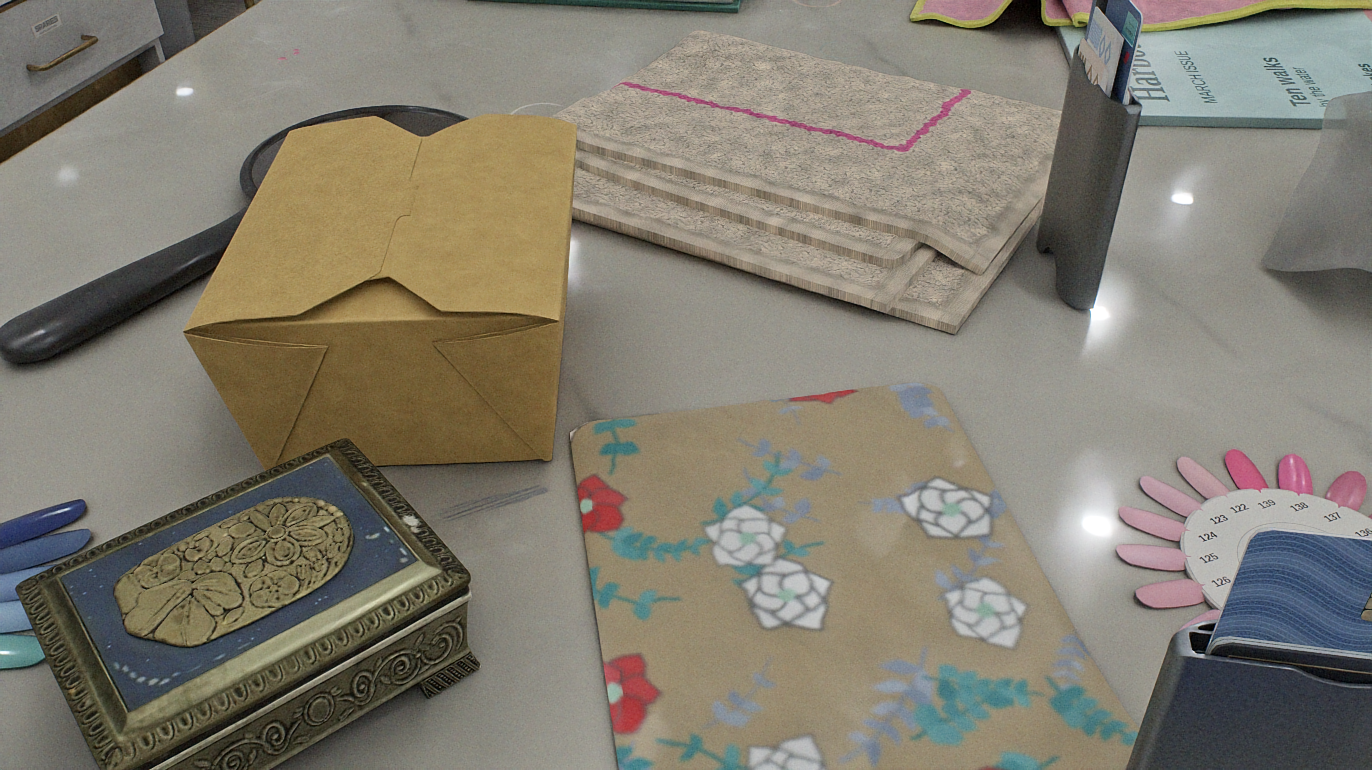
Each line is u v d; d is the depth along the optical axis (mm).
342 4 729
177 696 266
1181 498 366
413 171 408
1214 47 639
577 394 416
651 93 580
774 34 681
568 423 404
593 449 389
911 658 320
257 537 301
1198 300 457
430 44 677
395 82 635
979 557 349
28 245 503
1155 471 380
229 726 271
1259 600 212
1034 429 397
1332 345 433
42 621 287
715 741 300
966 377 421
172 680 268
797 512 365
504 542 359
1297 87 597
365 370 358
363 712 301
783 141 536
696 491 374
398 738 304
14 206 530
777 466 383
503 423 375
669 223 495
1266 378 418
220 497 321
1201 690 221
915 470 379
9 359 430
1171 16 666
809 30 685
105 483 383
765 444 391
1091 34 427
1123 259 482
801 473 380
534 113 602
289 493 317
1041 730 300
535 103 611
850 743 299
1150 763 236
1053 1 688
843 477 378
